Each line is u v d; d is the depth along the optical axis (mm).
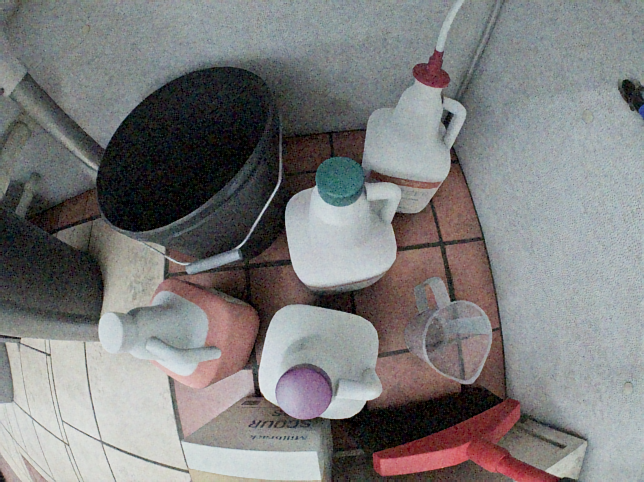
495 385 418
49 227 576
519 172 360
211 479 198
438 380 432
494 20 269
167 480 357
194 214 253
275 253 518
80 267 430
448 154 385
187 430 408
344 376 231
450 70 417
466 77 422
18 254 228
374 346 307
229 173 574
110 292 501
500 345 443
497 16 259
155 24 239
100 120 381
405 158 372
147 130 370
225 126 468
